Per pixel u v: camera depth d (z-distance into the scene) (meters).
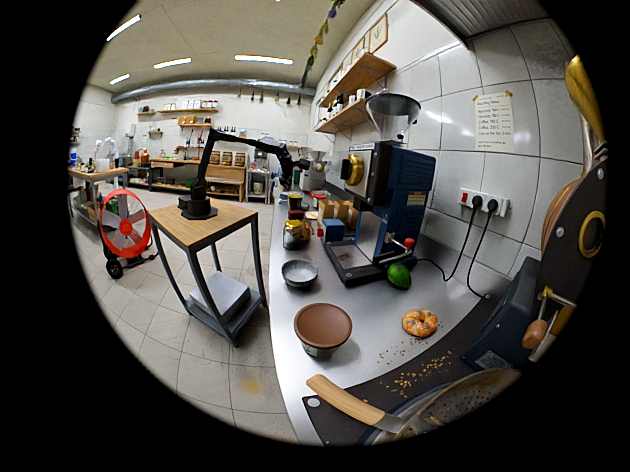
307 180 1.586
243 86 2.994
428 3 0.249
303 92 3.511
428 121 0.621
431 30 0.496
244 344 0.497
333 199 1.460
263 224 2.357
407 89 0.740
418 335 0.204
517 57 0.173
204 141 3.112
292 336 0.207
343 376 0.125
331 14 1.004
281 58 2.456
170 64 1.505
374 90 1.067
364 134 1.188
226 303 0.606
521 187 0.253
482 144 0.385
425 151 0.642
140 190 1.959
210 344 0.375
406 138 0.761
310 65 2.009
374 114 0.940
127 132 1.650
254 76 3.145
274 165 3.898
